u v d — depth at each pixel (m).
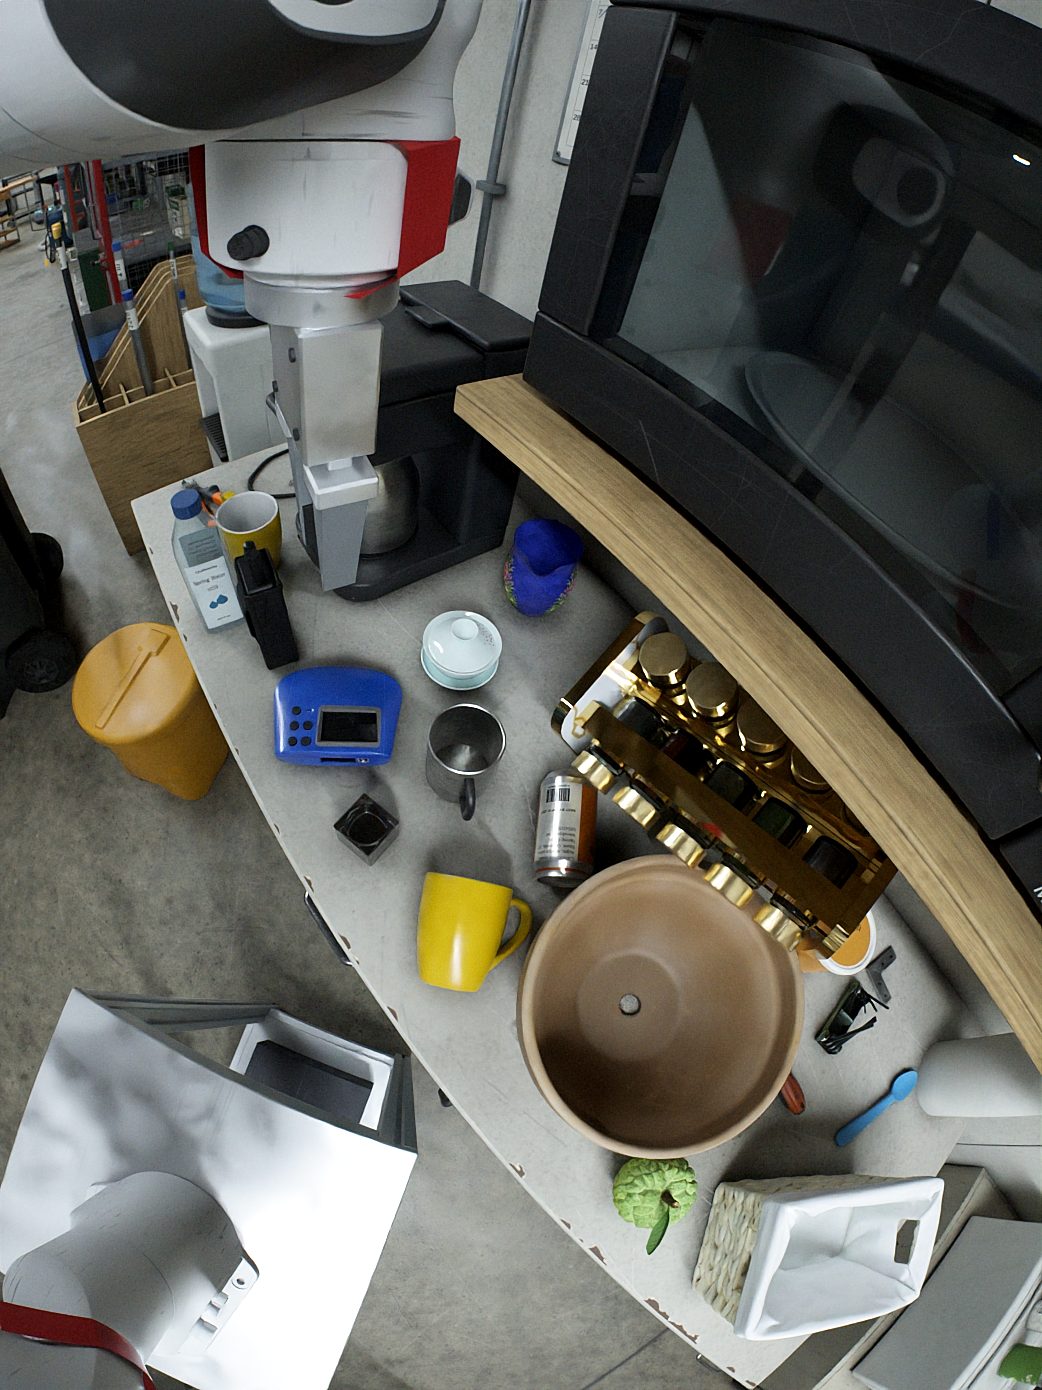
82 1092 0.357
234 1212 0.331
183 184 1.762
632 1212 0.355
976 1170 0.576
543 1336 0.776
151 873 1.304
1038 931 0.172
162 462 1.679
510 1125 0.446
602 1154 0.437
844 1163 0.432
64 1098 0.347
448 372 0.526
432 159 0.127
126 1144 0.341
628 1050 0.494
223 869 1.356
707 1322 0.318
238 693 0.655
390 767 0.638
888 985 0.565
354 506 0.247
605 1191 0.413
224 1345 0.236
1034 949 0.166
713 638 0.244
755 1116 0.369
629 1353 0.744
